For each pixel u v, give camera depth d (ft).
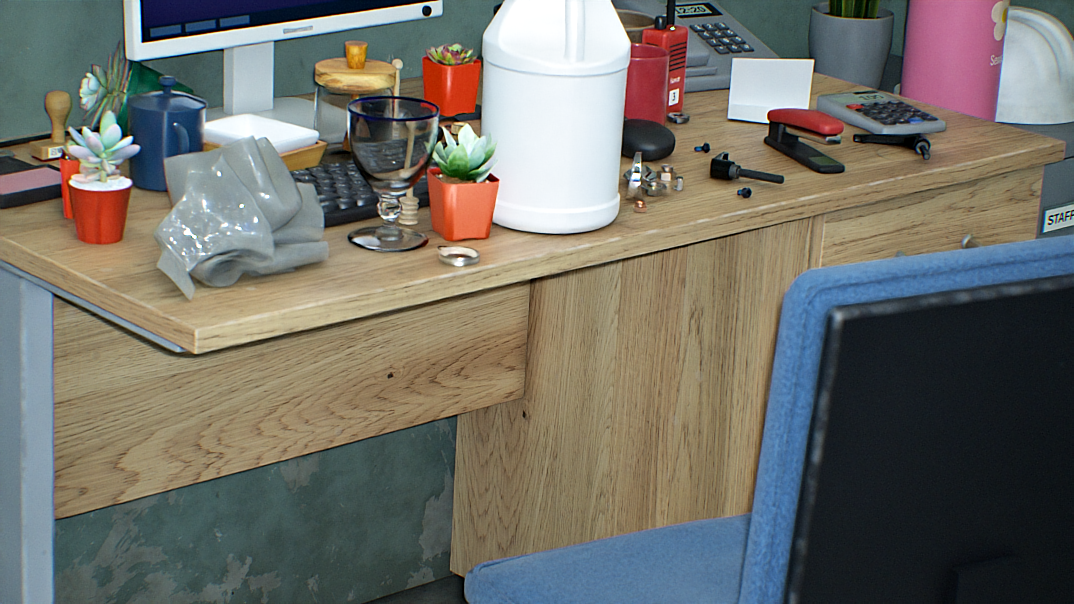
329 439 10.389
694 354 10.267
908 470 6.956
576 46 8.572
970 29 11.145
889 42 12.037
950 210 10.146
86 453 9.580
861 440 6.823
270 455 10.198
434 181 8.642
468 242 8.649
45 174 8.981
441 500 11.686
